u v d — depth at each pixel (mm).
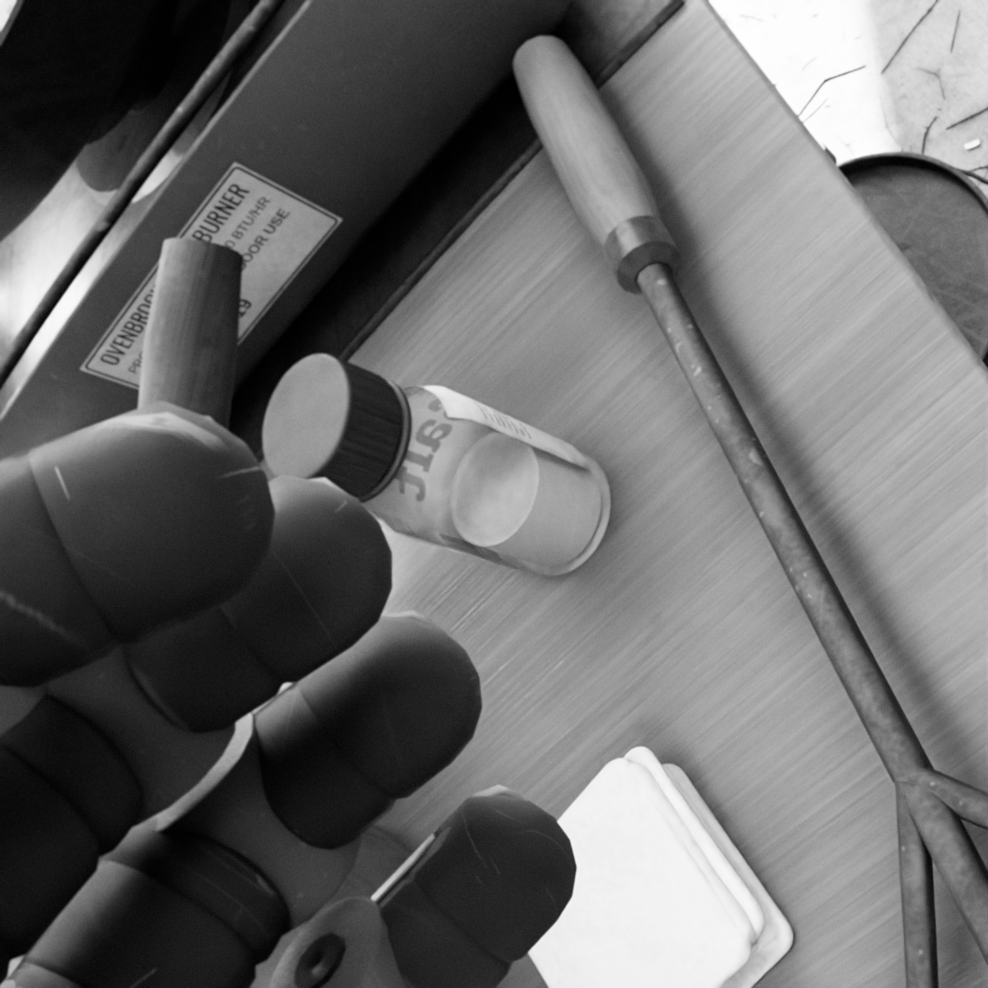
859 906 309
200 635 76
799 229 340
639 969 314
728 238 351
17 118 335
